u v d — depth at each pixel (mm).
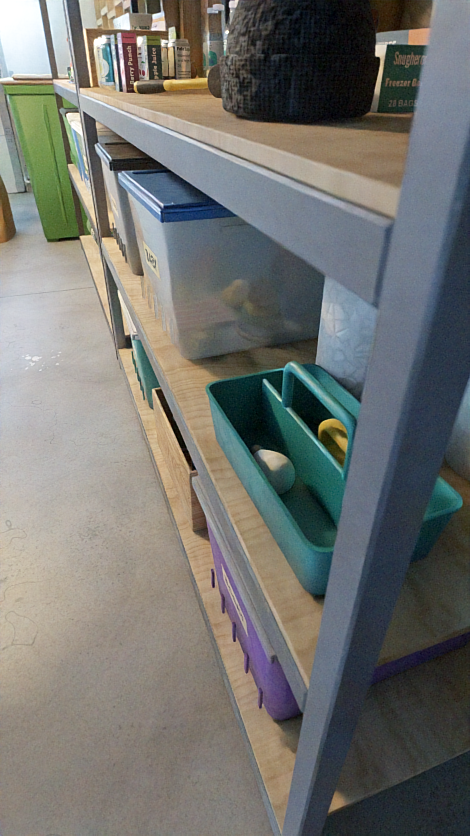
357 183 259
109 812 859
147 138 714
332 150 339
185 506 1278
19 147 4952
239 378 791
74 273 3147
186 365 1028
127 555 1316
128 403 1919
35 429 1775
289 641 531
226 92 554
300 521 667
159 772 909
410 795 883
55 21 4598
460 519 678
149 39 1225
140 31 1662
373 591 345
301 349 1091
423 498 301
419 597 576
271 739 866
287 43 481
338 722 462
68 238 3804
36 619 1161
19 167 5085
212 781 898
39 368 2139
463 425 724
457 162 189
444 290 216
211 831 839
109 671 1061
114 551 1327
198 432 837
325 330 786
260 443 807
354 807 868
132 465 1617
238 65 515
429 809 866
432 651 948
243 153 397
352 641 377
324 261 299
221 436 763
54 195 3518
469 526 668
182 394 935
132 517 1429
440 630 542
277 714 869
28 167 3377
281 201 339
